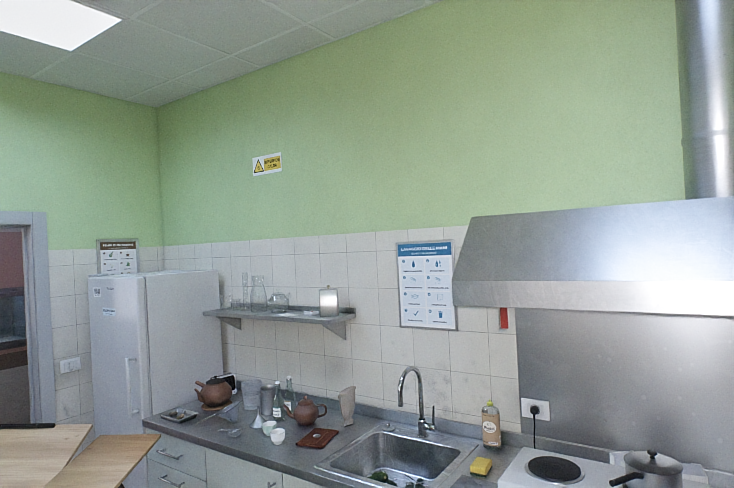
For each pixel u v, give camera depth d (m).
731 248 1.177
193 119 3.376
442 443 2.142
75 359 3.078
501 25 2.084
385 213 2.459
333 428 2.389
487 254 1.543
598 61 1.865
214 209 3.266
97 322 2.977
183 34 2.460
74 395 3.072
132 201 3.451
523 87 2.036
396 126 2.407
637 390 1.814
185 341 2.949
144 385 2.717
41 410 2.905
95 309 2.988
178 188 3.502
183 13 2.245
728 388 1.653
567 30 1.928
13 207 2.839
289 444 2.221
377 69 2.464
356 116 2.550
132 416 2.764
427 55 2.296
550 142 1.977
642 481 1.463
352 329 2.603
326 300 2.494
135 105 3.502
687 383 1.721
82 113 3.189
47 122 3.011
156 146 3.627
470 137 2.180
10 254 4.859
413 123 2.350
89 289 3.027
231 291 3.184
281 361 2.927
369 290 2.530
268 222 2.962
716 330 1.668
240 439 2.309
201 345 3.044
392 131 2.421
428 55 2.293
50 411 2.944
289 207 2.854
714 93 1.444
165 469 2.576
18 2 2.059
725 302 1.130
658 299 1.209
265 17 2.324
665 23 1.735
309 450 2.144
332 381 2.695
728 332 1.649
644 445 1.805
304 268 2.796
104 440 2.132
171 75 3.015
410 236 2.376
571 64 1.923
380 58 2.452
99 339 2.968
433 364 2.320
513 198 2.073
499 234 1.580
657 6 1.747
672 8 1.721
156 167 3.620
